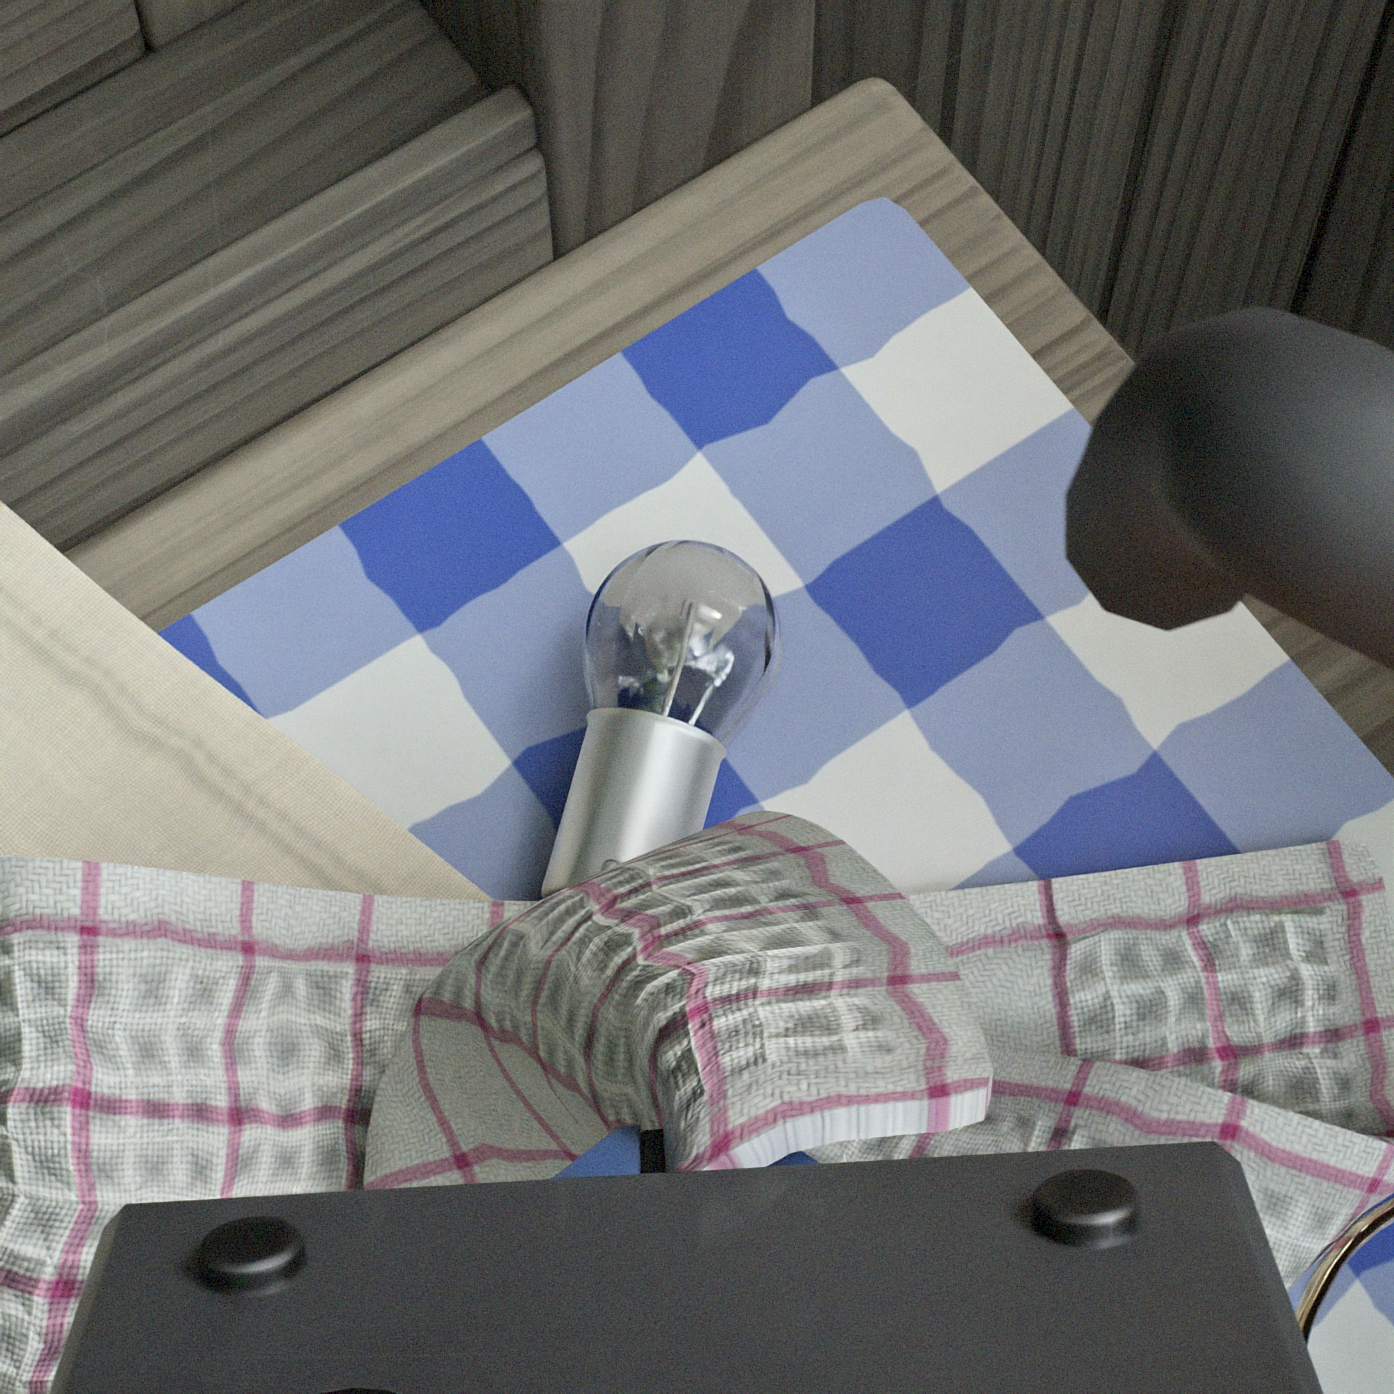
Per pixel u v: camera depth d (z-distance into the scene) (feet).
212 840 1.194
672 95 1.268
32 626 1.220
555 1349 0.556
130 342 1.188
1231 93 1.734
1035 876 1.188
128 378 1.205
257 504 1.261
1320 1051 1.144
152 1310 0.577
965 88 1.538
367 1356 0.558
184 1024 1.015
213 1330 0.569
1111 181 1.730
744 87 1.298
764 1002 0.810
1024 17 1.517
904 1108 0.766
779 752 1.210
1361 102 1.862
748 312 1.289
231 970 1.030
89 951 0.999
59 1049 0.992
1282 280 2.011
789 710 1.217
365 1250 0.593
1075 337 1.288
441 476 1.260
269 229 1.206
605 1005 0.861
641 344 1.284
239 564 1.250
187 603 1.243
